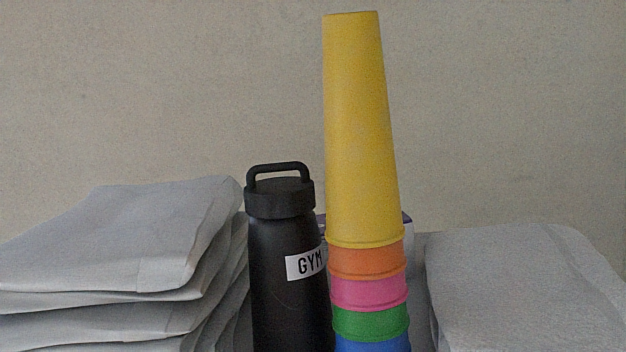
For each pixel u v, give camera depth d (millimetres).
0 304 495
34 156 1496
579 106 1393
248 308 681
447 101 1407
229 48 1406
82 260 492
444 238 720
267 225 516
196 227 539
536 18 1353
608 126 1400
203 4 1386
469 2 1353
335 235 474
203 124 1453
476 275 617
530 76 1383
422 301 662
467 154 1434
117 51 1423
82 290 491
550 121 1405
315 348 537
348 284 478
